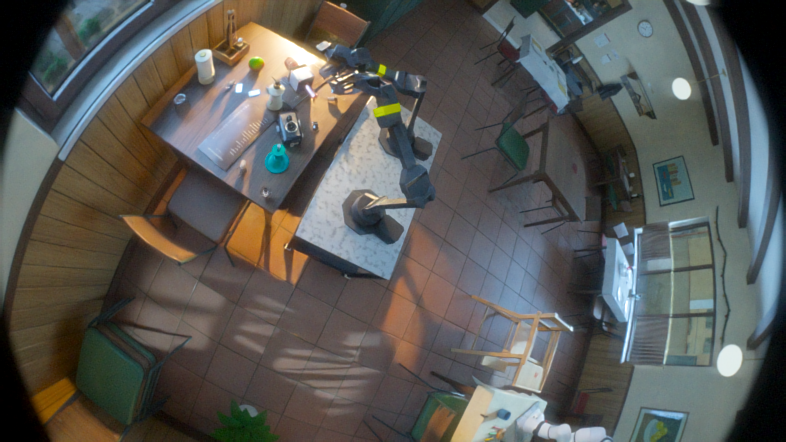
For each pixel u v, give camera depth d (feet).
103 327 2.210
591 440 3.227
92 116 1.413
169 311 4.081
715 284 5.441
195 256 2.795
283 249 5.431
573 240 11.118
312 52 5.767
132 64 1.604
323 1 3.671
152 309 3.887
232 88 3.023
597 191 14.049
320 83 3.630
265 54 3.287
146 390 2.543
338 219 3.691
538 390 5.151
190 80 2.715
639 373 7.271
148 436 2.490
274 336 5.060
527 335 5.897
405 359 6.323
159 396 3.532
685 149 8.575
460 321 7.240
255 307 4.980
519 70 11.521
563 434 3.639
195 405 3.912
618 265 8.661
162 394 3.587
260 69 3.236
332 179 3.727
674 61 6.087
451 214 7.580
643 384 6.770
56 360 1.480
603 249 9.513
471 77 9.228
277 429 4.641
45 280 1.309
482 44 10.317
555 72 8.462
